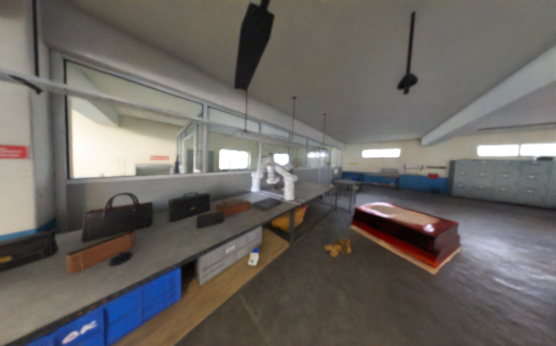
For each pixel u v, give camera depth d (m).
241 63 0.671
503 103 1.500
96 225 0.746
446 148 4.451
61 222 0.917
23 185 0.723
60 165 0.901
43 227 0.802
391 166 5.484
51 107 0.865
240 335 0.744
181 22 0.952
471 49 1.117
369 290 1.025
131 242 0.681
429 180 4.727
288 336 0.744
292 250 1.405
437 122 3.043
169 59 1.250
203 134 1.592
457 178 4.031
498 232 1.976
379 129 3.781
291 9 0.854
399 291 1.023
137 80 1.152
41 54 0.791
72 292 0.455
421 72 1.409
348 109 2.424
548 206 3.101
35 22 0.535
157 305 0.724
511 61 1.234
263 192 1.958
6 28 0.668
